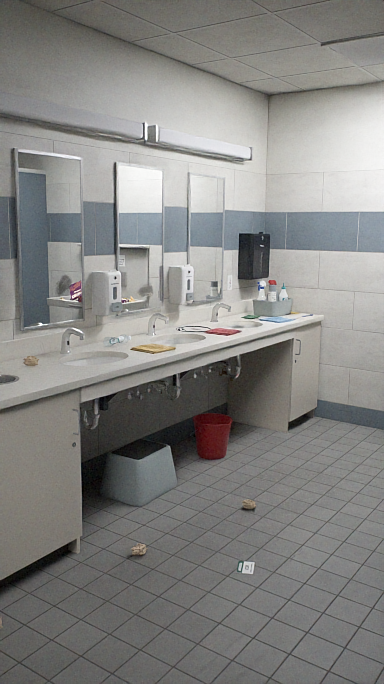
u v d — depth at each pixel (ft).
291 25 10.780
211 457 13.661
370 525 10.719
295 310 16.852
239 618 8.112
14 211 10.119
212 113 14.416
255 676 7.064
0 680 6.950
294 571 9.245
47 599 8.472
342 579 9.050
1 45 9.581
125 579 8.979
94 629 7.852
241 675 7.077
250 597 8.578
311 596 8.620
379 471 13.131
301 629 7.906
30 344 10.639
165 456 11.974
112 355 11.224
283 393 15.441
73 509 9.383
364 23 10.652
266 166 16.789
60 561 9.438
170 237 13.618
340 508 11.360
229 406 16.432
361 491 12.112
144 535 10.269
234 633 7.810
